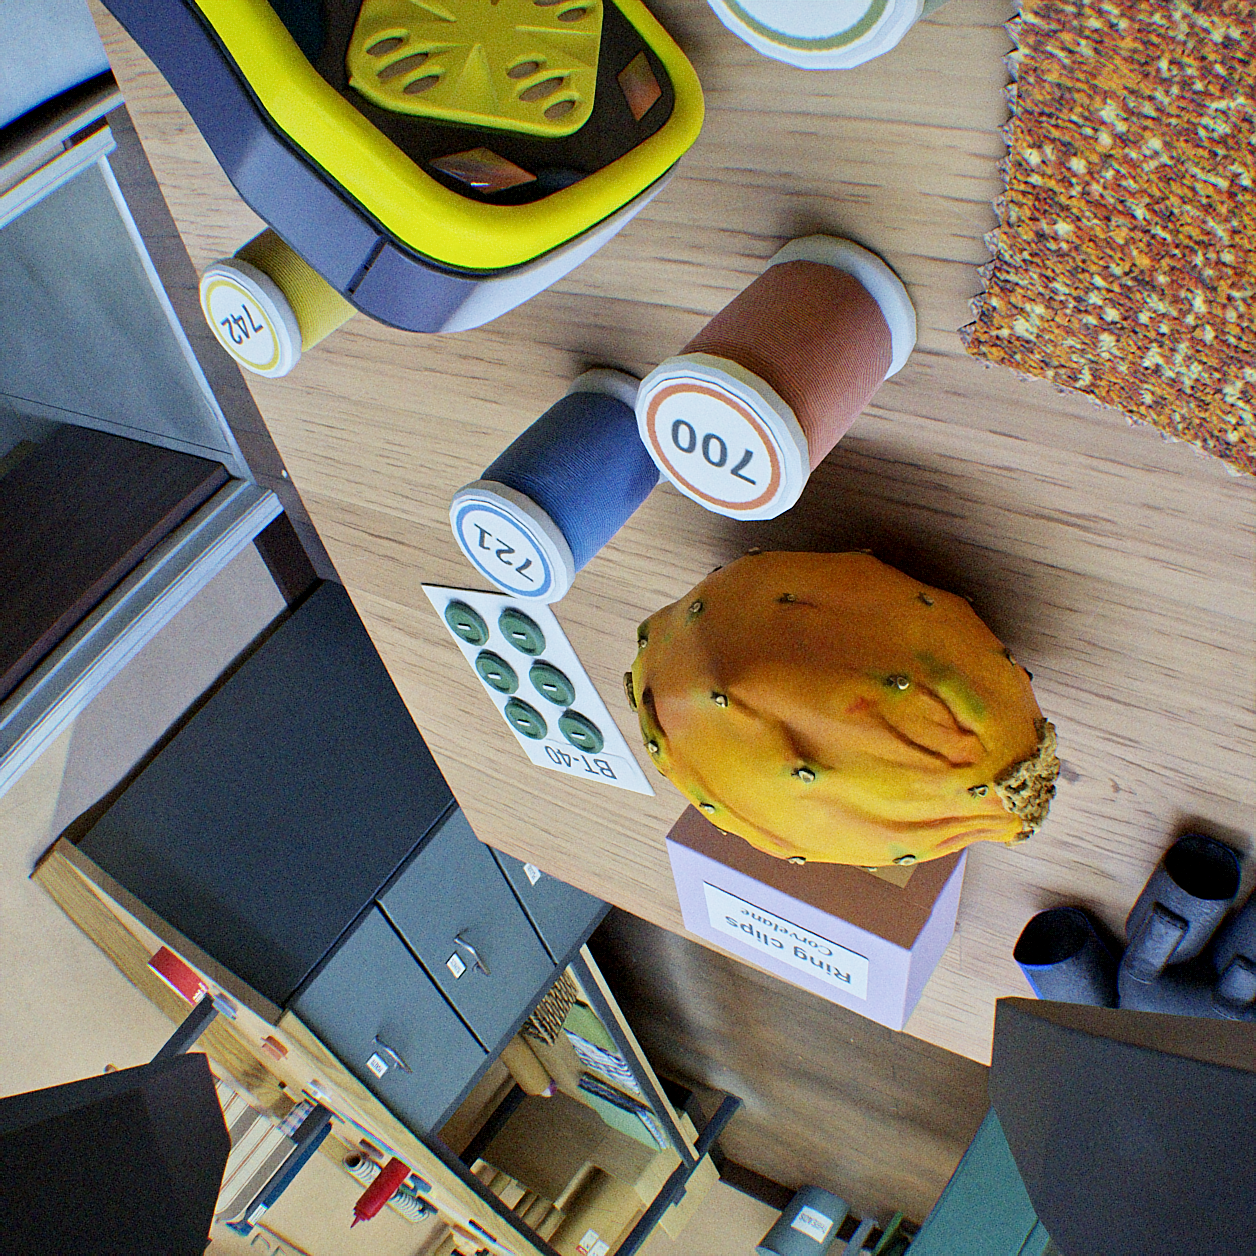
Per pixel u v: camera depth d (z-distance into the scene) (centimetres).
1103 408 18.7
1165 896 25.1
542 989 260.4
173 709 250.9
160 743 250.0
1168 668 22.6
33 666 232.9
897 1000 31.6
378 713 237.8
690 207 21.6
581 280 24.7
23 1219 6.0
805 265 19.7
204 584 248.0
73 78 152.9
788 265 19.9
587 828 44.9
